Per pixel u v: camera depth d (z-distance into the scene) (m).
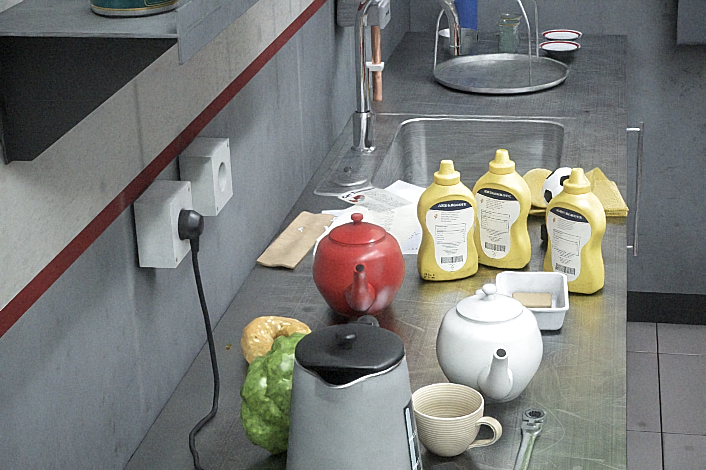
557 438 1.668
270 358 1.616
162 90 1.735
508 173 2.119
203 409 1.766
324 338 1.445
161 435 1.707
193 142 1.848
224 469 1.626
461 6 3.546
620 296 2.054
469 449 1.651
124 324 1.630
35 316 1.373
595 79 3.211
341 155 2.723
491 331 1.709
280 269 2.195
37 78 1.252
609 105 3.005
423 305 2.047
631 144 3.833
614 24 3.716
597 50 3.470
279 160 2.367
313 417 1.409
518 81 3.201
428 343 1.926
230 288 2.087
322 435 1.407
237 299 2.089
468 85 3.182
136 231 1.643
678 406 3.548
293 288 2.122
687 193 3.855
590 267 2.044
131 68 1.231
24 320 1.347
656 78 3.750
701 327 3.982
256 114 2.201
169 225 1.632
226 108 2.027
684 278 3.952
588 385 1.793
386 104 3.070
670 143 3.811
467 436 1.607
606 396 1.764
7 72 1.255
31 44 1.240
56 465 1.441
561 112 2.967
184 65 1.820
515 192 2.114
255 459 1.645
